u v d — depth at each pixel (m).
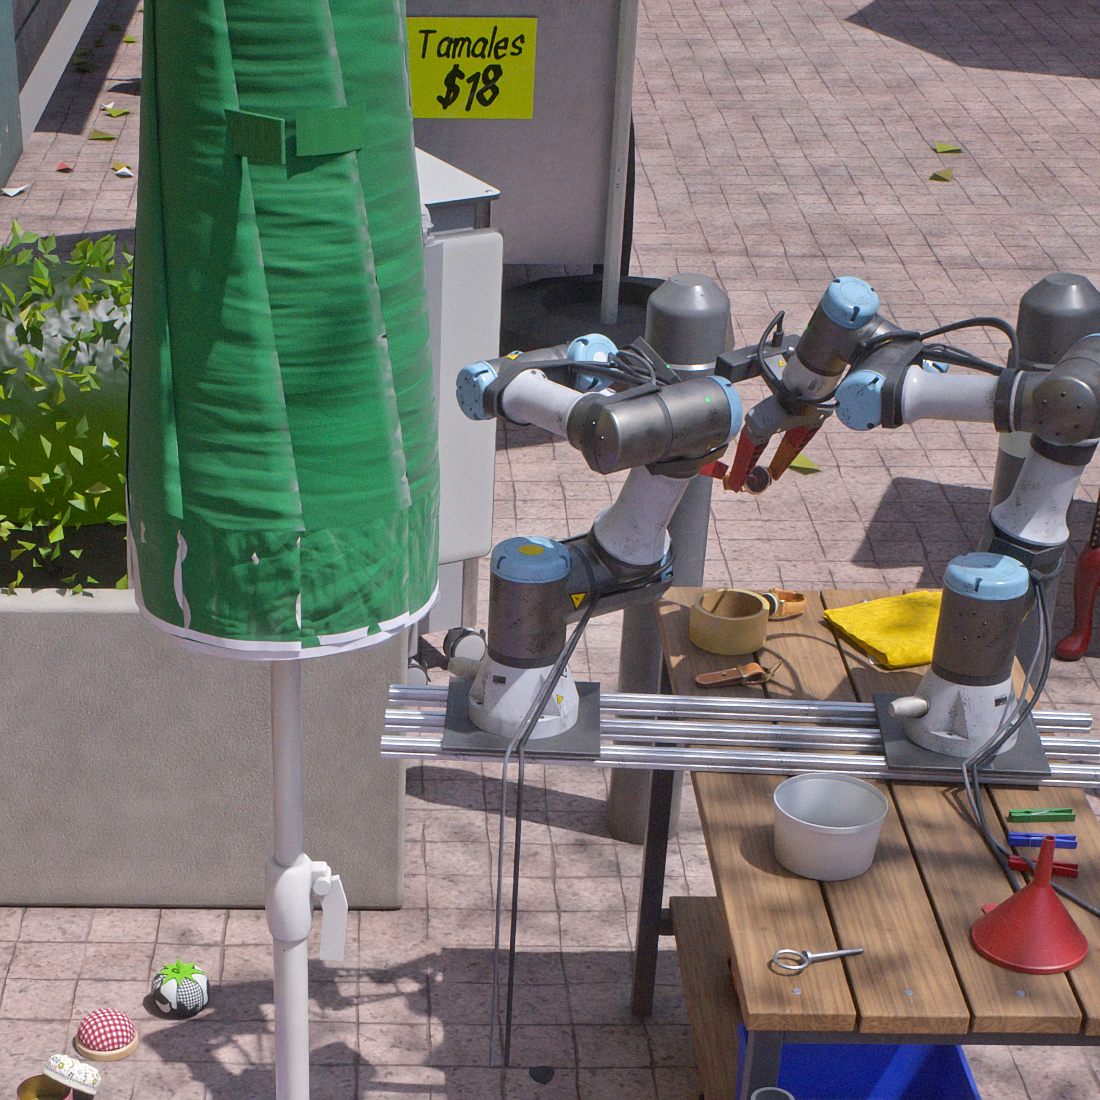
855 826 2.506
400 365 1.741
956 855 2.491
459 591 4.232
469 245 3.756
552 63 5.309
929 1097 2.900
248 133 1.604
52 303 3.236
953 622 2.560
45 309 3.254
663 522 2.564
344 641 1.819
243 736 3.455
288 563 1.770
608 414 2.387
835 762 2.621
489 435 3.964
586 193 5.476
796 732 2.679
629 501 2.549
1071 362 2.445
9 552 3.666
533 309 5.492
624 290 5.663
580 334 5.360
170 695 3.417
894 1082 2.890
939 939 2.353
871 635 2.899
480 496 4.022
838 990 2.278
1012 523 2.599
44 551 3.368
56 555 3.358
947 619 2.567
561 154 5.425
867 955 2.329
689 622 2.971
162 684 3.407
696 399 2.430
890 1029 2.252
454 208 3.822
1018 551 2.587
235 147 1.618
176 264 1.685
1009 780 2.615
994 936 2.320
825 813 2.517
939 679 2.606
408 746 2.656
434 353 3.817
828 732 2.679
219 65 1.596
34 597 3.361
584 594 2.601
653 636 3.578
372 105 1.631
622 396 2.408
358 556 1.785
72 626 3.355
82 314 3.310
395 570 1.813
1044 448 2.542
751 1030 2.261
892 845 2.508
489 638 2.636
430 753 2.661
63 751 3.474
